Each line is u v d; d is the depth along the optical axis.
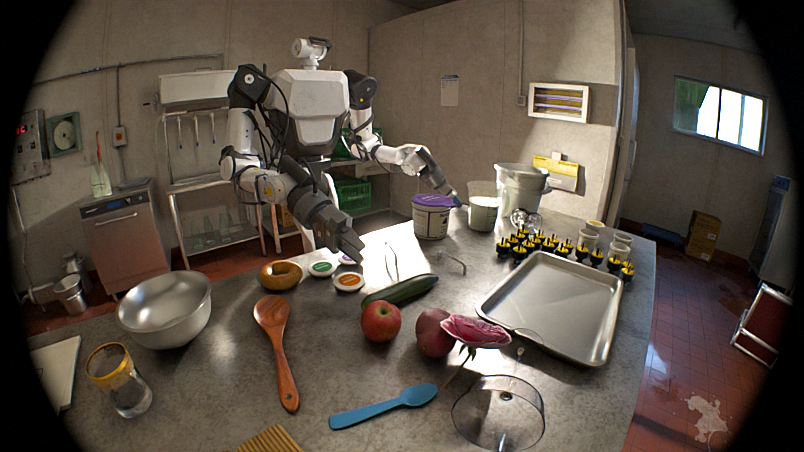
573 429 0.274
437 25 2.361
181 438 0.227
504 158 2.256
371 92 1.021
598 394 0.320
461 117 2.468
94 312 1.324
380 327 0.425
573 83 1.665
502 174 1.023
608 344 0.381
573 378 0.359
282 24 2.364
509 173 0.975
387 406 0.326
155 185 1.957
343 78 0.892
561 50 1.647
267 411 0.305
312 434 0.283
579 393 0.330
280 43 2.432
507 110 2.121
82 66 1.162
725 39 1.533
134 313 0.368
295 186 0.630
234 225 2.620
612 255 0.676
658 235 2.779
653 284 0.587
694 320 1.453
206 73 1.787
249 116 0.760
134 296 0.380
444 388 0.366
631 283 0.603
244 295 0.550
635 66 1.547
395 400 0.335
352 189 3.388
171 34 1.668
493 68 2.099
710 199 2.407
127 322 0.334
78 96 1.228
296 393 0.331
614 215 1.951
